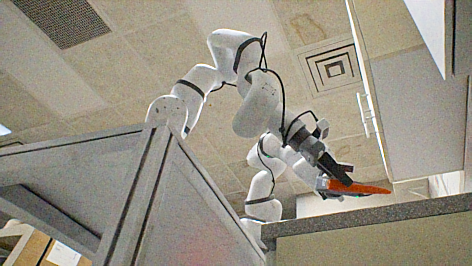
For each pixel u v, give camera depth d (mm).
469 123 1167
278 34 2681
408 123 1257
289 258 725
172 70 2972
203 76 996
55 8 2570
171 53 2841
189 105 953
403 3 1170
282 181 4217
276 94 770
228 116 3379
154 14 2586
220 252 857
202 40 2740
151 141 506
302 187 4304
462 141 1324
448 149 1361
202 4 2515
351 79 2995
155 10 2562
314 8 2517
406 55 1038
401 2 1178
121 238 393
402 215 698
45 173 547
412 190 2755
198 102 966
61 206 702
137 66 2952
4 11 2615
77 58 2906
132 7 2549
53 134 3646
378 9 1201
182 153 550
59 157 531
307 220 767
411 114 1222
